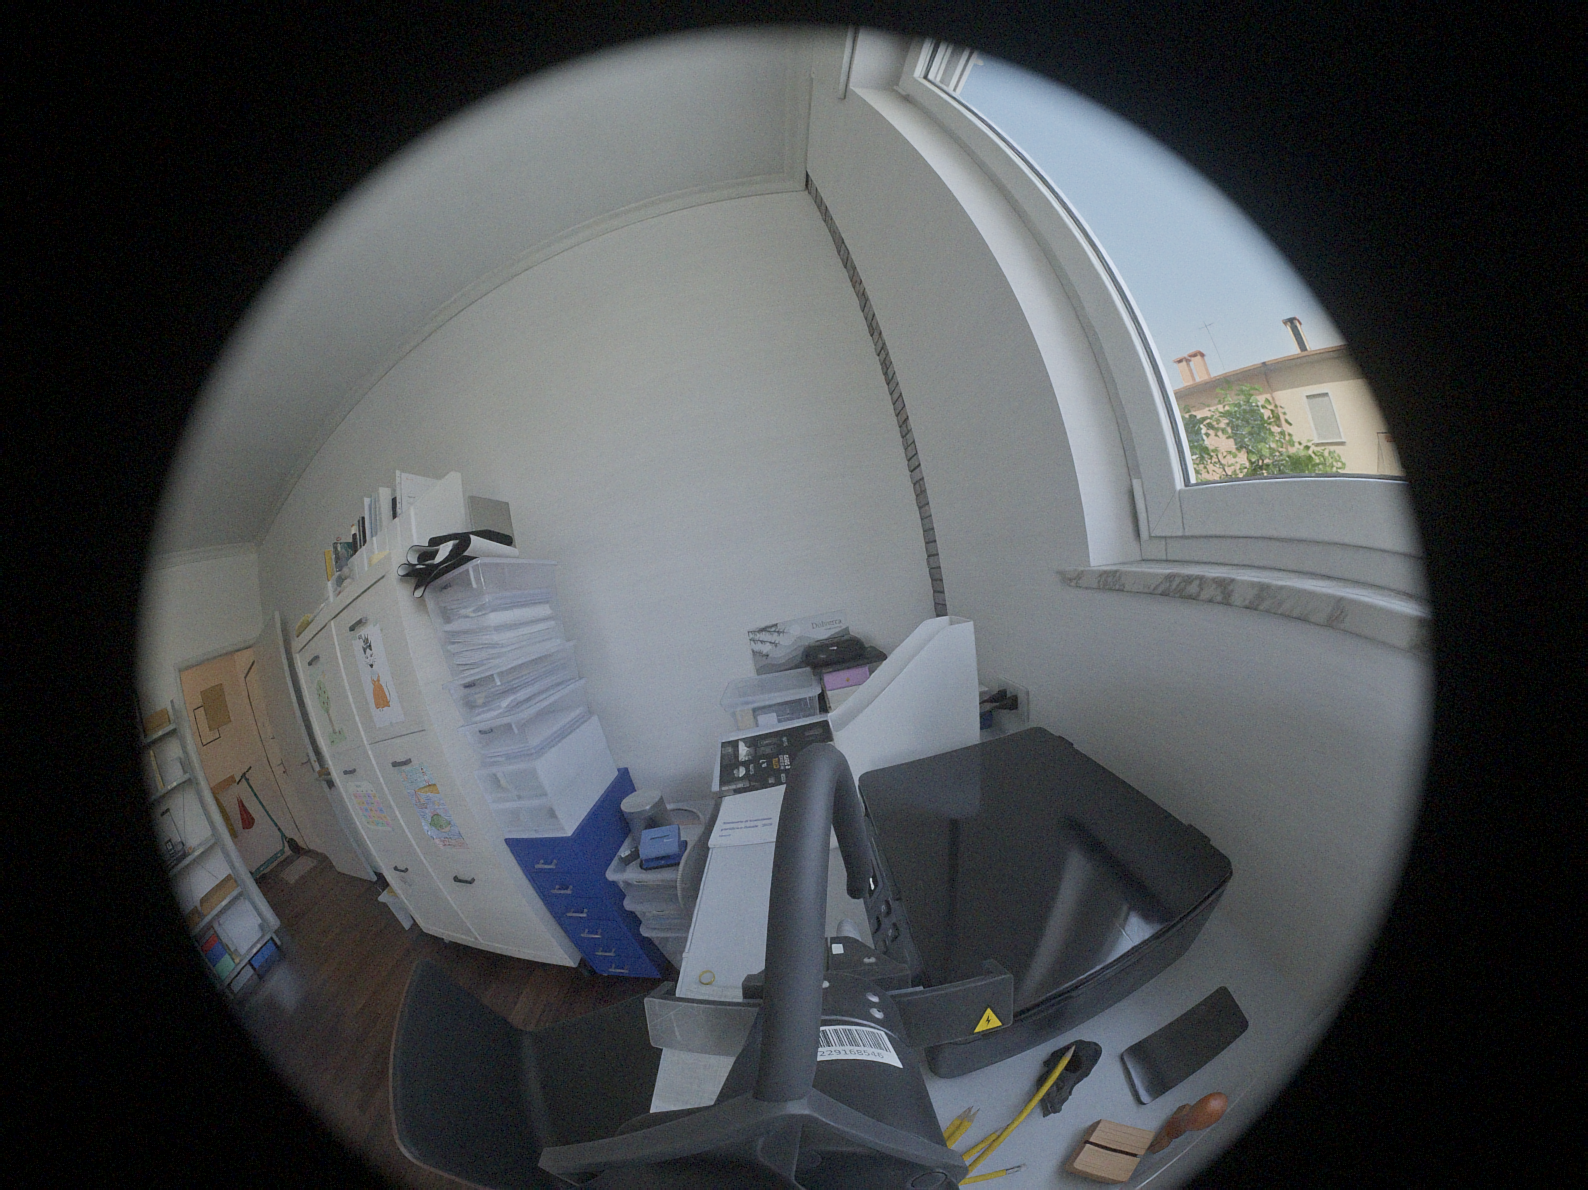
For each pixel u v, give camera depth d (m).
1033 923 0.222
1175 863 0.197
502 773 0.869
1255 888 0.146
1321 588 0.083
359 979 0.632
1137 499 0.368
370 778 0.782
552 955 0.940
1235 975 0.109
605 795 1.069
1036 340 0.342
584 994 0.937
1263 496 0.159
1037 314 0.327
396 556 0.625
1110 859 0.243
